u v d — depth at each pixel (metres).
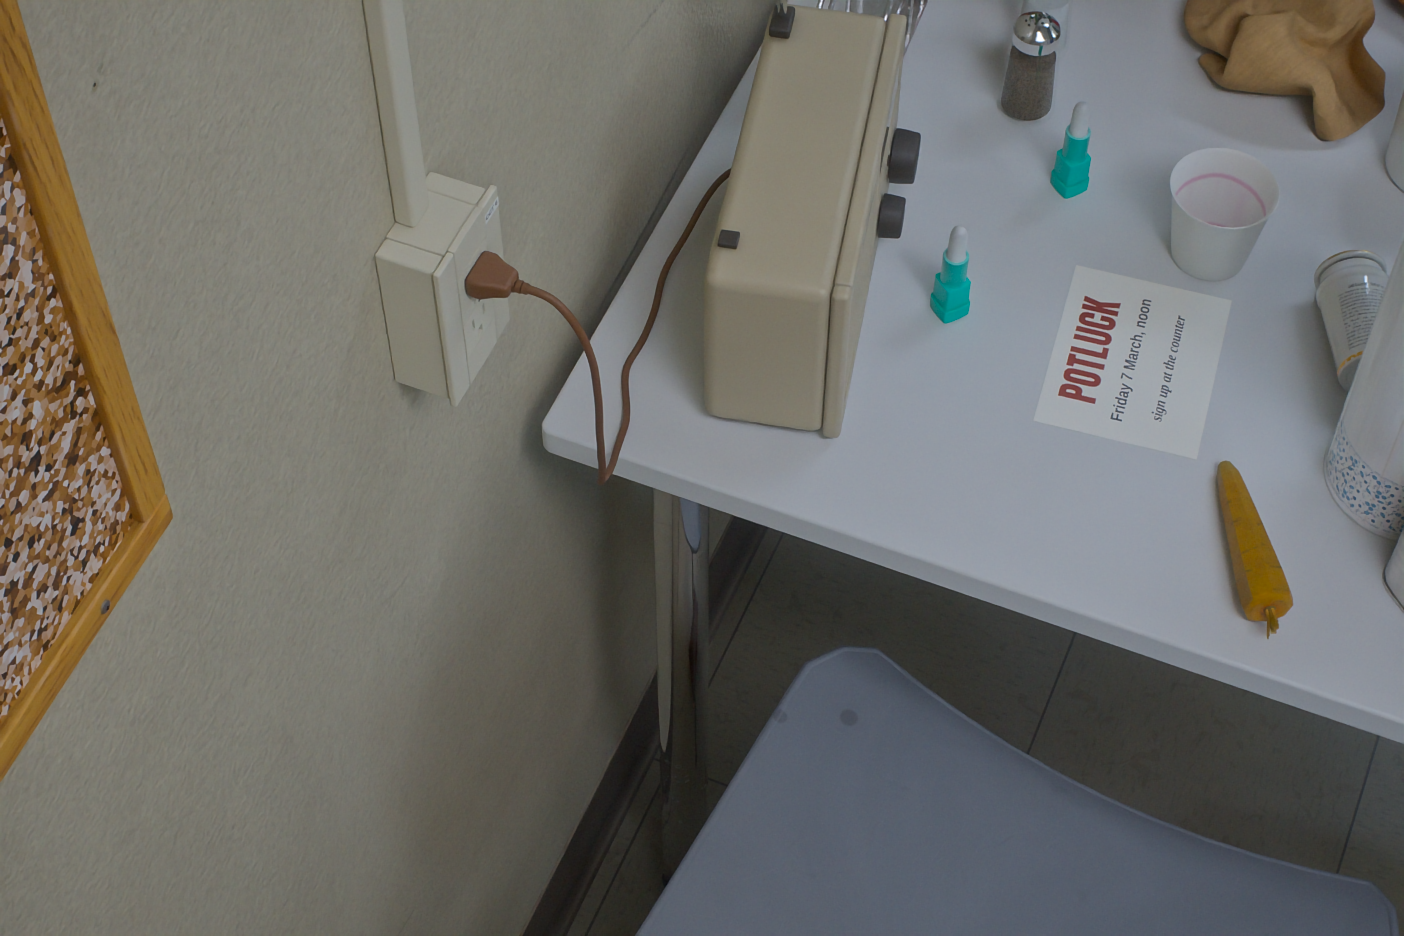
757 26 1.823
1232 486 1.514
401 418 1.384
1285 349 1.602
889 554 1.516
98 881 1.190
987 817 1.718
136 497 1.056
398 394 1.367
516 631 1.746
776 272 1.445
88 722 1.121
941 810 1.719
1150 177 1.692
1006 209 1.674
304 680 1.373
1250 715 2.287
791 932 1.664
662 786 2.026
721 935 1.656
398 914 1.696
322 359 1.246
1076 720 2.285
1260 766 2.255
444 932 1.825
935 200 1.679
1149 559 1.504
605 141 1.569
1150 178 1.692
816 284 1.441
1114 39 1.773
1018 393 1.581
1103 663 2.322
